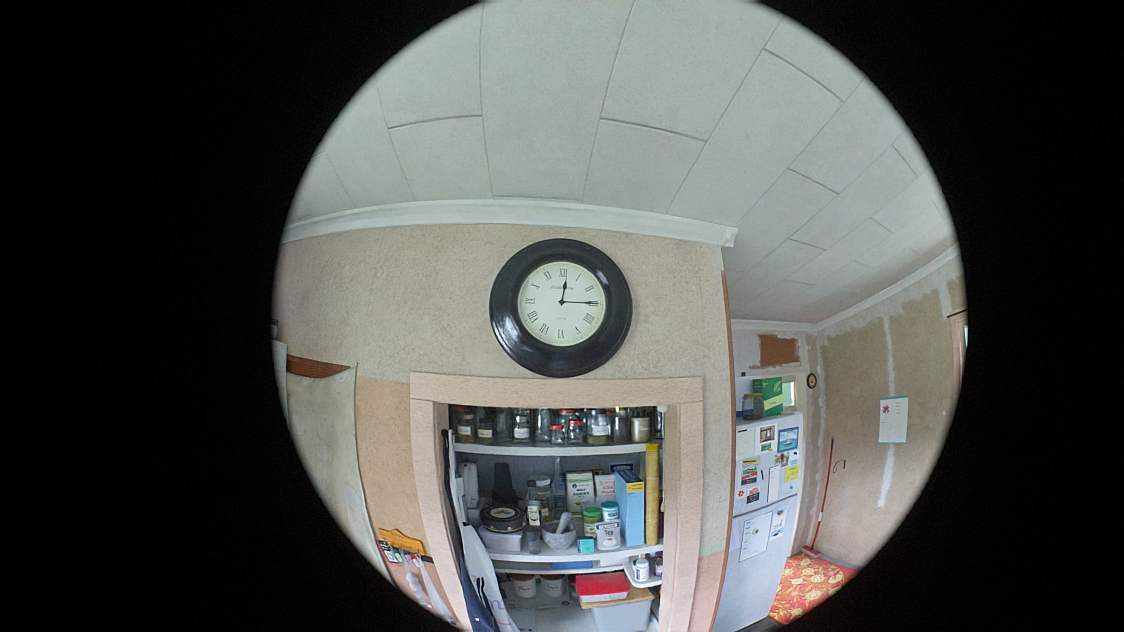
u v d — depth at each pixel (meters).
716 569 0.793
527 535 0.817
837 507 1.769
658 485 0.968
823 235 1.068
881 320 1.701
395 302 0.758
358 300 0.719
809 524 1.995
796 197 0.860
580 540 0.856
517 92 0.504
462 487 0.860
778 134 0.616
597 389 0.840
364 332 0.707
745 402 1.648
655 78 0.497
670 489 0.891
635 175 0.808
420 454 0.666
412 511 0.619
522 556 0.776
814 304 1.908
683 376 0.932
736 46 0.384
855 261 1.265
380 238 0.779
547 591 1.070
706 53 0.417
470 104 0.504
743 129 0.621
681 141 0.681
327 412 0.597
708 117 0.597
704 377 0.949
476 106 0.515
